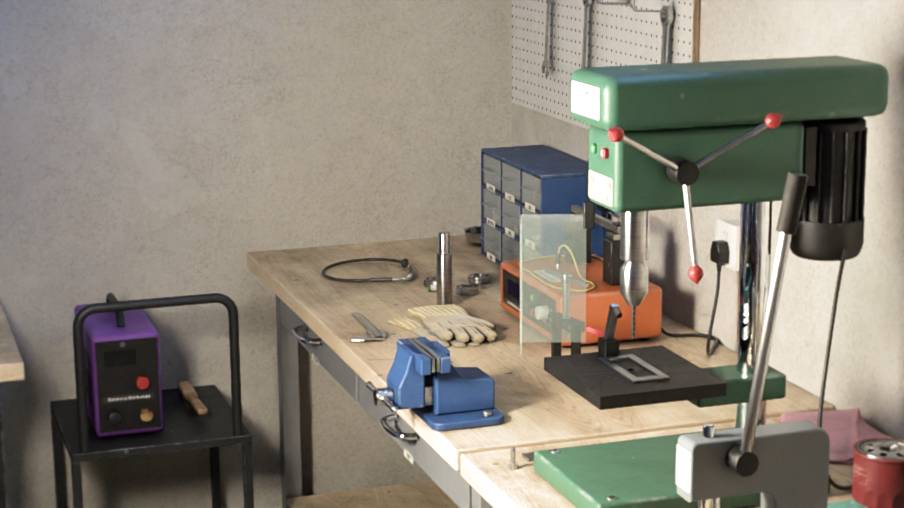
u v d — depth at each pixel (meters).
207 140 4.321
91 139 4.231
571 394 3.203
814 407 3.117
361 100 4.425
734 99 2.555
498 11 4.493
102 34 4.190
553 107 4.217
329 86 4.392
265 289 4.445
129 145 4.263
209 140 4.323
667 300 3.758
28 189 4.208
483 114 4.536
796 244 2.712
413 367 3.009
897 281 2.912
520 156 4.163
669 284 3.743
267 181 4.390
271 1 4.302
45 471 4.359
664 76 2.523
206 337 4.421
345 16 4.369
